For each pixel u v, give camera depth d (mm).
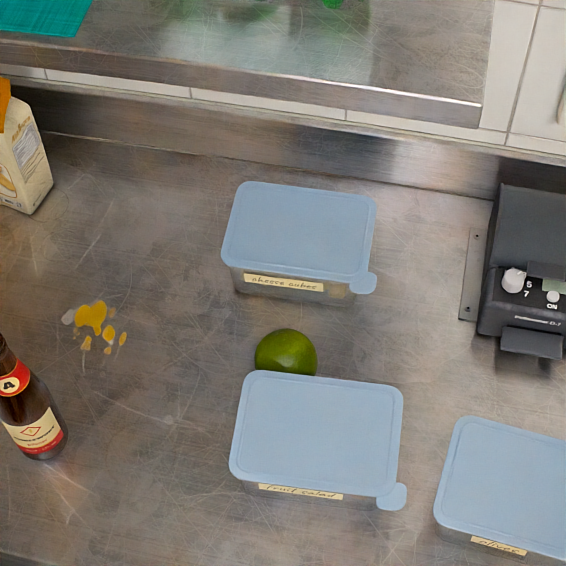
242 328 1149
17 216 1252
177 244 1219
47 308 1172
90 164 1296
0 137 1125
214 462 1056
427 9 776
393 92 727
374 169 1246
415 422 1075
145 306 1170
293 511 1022
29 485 1046
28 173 1204
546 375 1101
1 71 1267
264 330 1146
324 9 778
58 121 1307
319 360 1122
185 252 1211
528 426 1067
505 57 1054
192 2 788
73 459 1062
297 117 1210
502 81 1085
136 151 1306
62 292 1184
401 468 1045
